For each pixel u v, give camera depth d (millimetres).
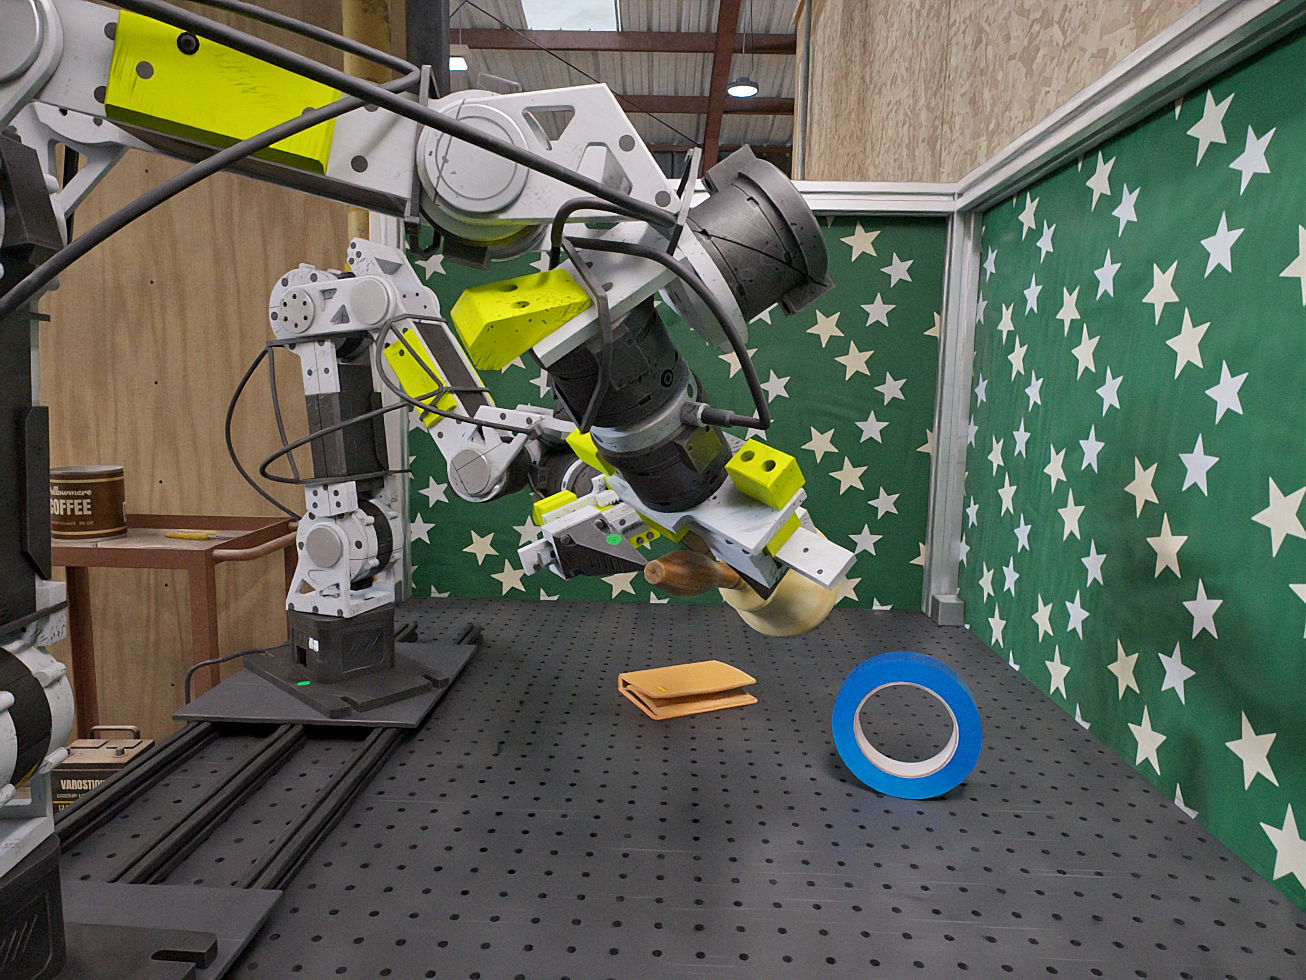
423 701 795
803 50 2779
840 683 942
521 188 327
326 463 793
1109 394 798
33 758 378
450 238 343
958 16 1398
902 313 1207
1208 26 611
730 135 10752
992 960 486
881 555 1255
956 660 1031
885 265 1200
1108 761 754
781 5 8040
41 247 347
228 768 706
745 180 360
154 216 2242
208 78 315
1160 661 704
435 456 1260
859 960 484
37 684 383
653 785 692
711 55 8925
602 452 402
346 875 557
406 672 845
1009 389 1042
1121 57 893
